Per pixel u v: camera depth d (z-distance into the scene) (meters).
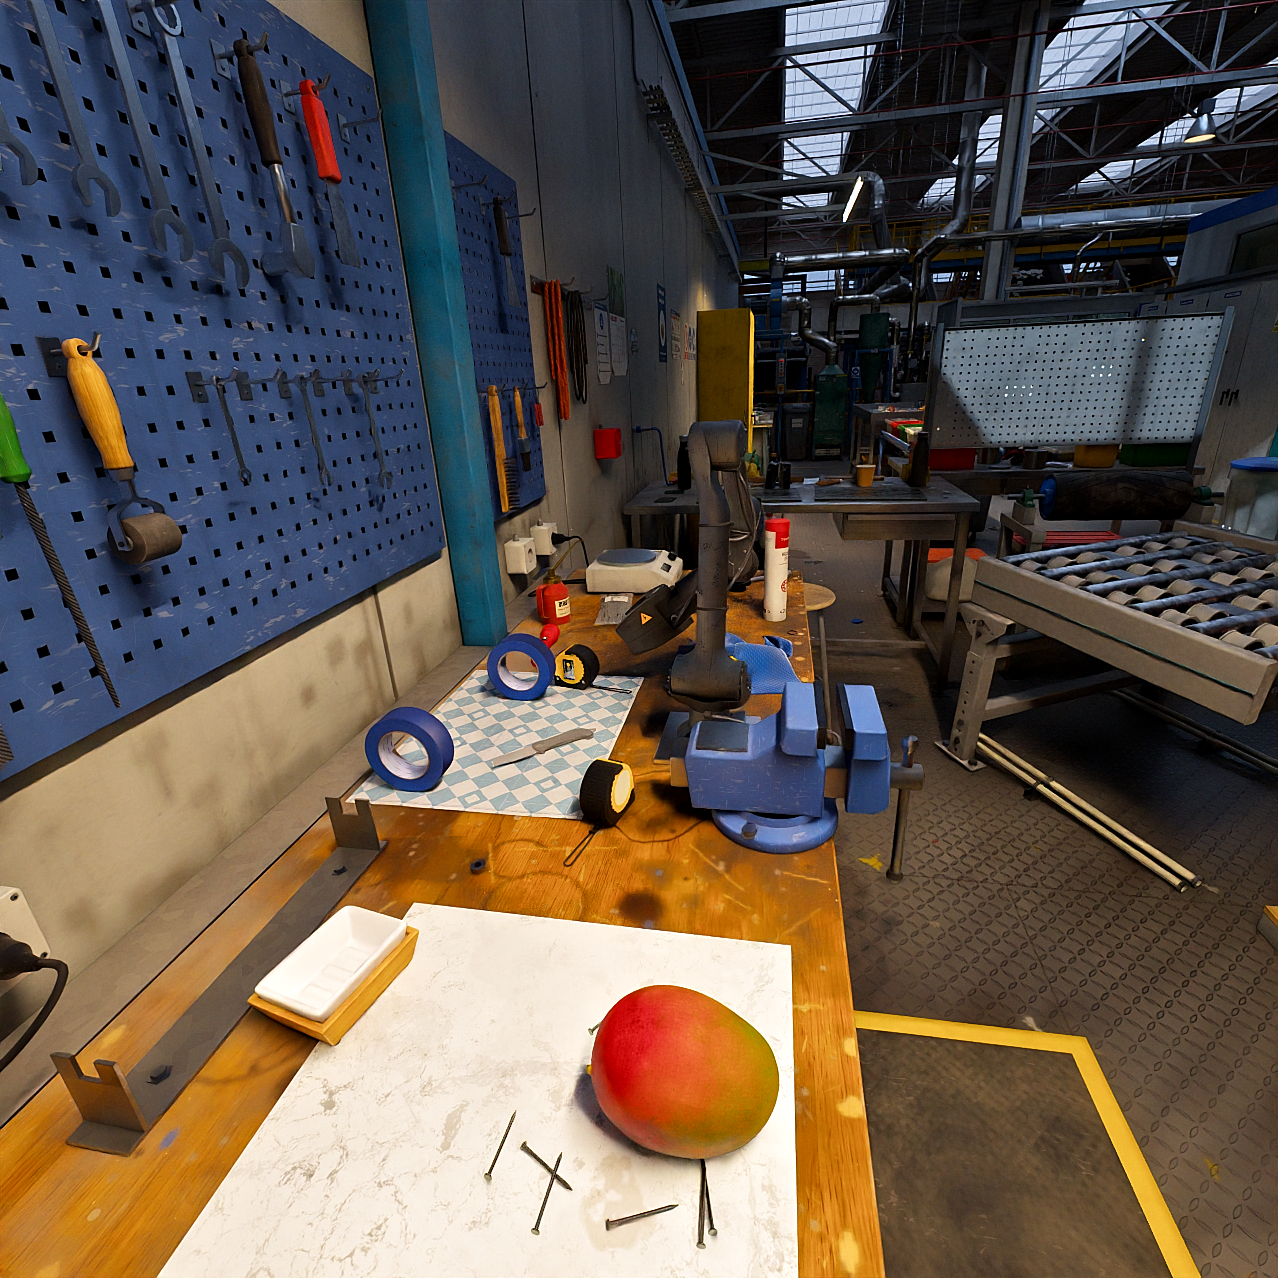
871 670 3.362
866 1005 1.597
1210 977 1.626
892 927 1.815
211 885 0.807
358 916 0.687
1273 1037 1.477
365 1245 0.457
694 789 0.846
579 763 1.023
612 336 2.819
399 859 0.836
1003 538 3.340
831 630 3.902
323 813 0.937
